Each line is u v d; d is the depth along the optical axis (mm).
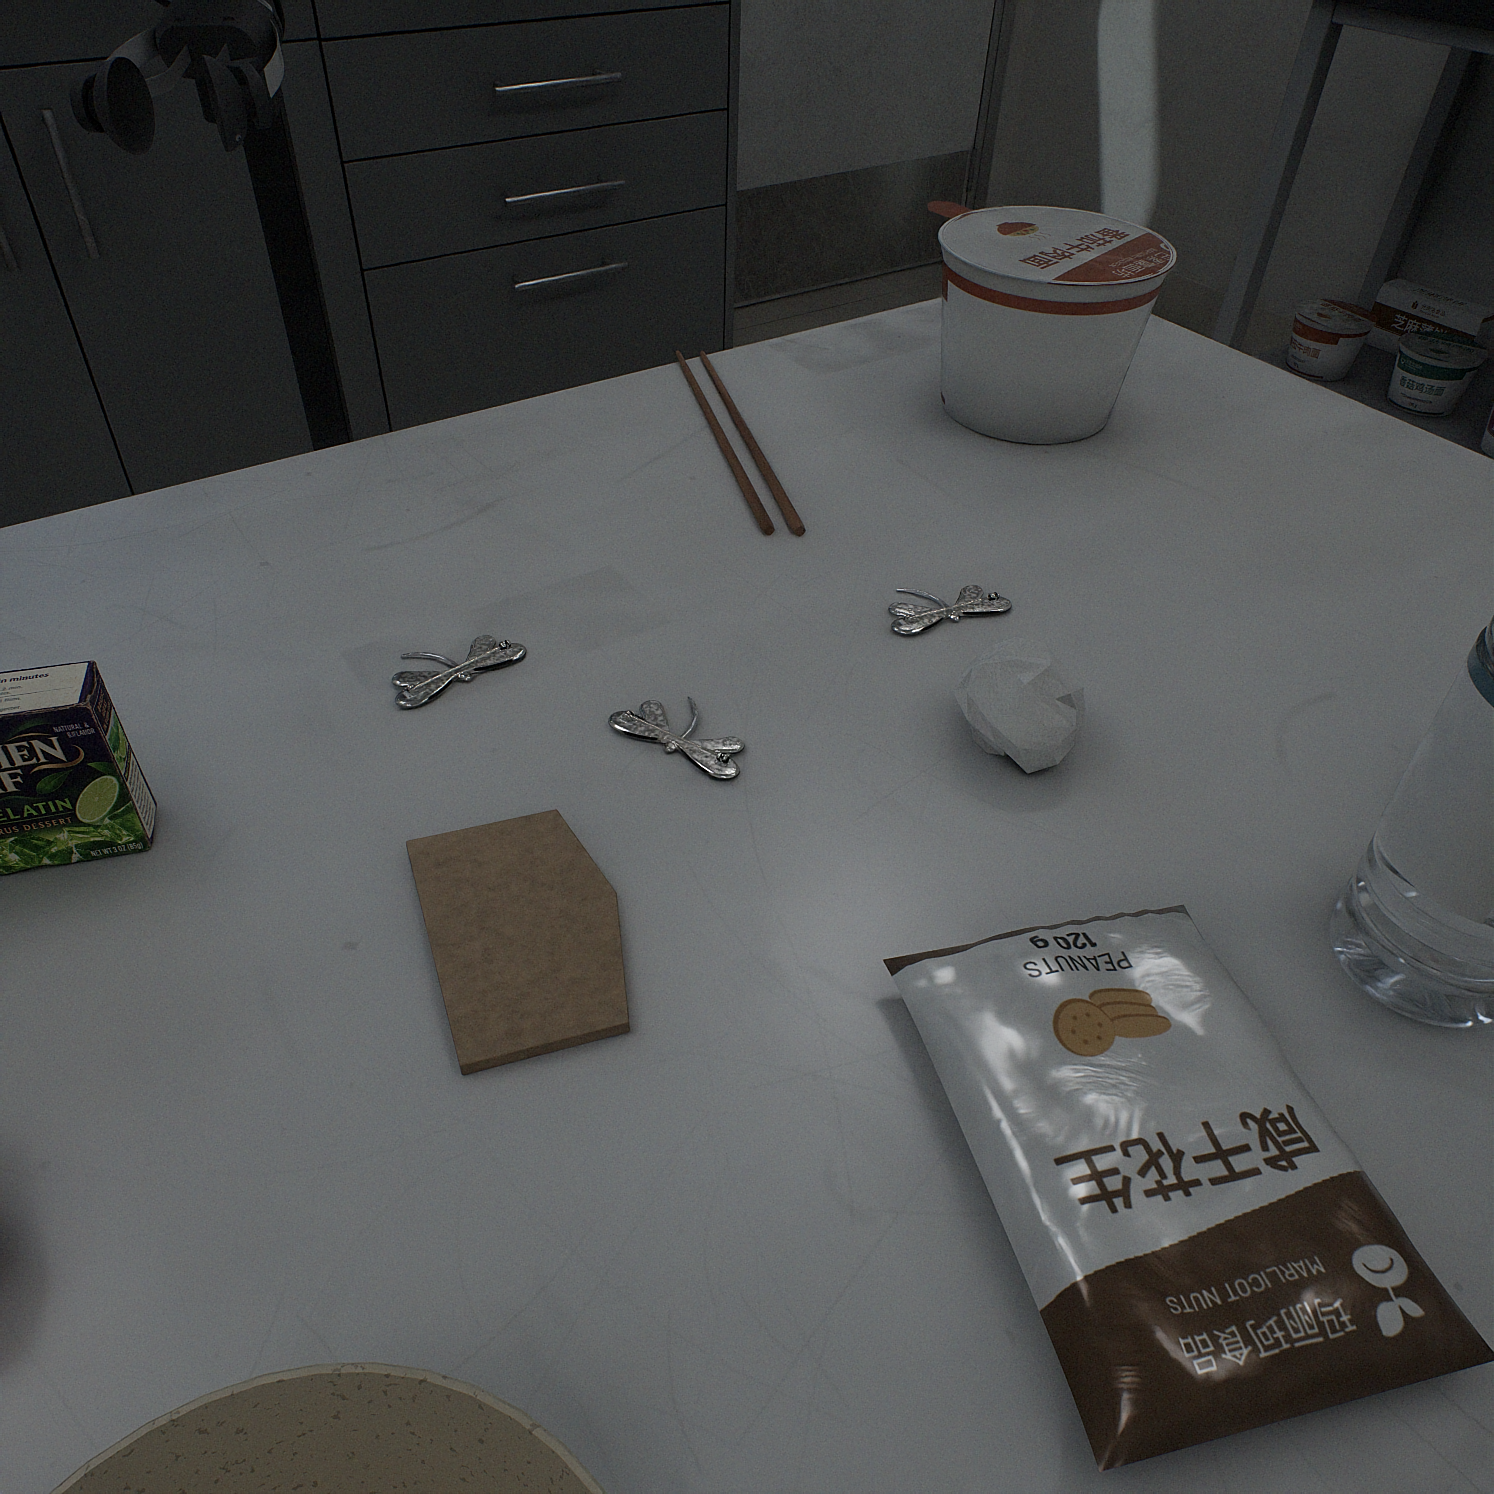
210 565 592
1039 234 692
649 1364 310
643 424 721
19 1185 343
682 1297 324
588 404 740
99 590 573
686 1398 304
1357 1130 367
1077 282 635
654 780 480
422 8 1558
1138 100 2638
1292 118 1876
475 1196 344
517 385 1951
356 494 649
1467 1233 343
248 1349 311
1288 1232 316
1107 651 555
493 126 1695
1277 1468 295
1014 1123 341
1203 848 459
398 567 595
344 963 407
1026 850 455
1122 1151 333
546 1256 331
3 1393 301
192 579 582
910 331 841
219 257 1591
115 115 552
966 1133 350
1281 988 408
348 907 426
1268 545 631
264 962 406
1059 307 646
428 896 423
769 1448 296
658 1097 370
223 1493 249
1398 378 2006
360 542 612
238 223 1581
